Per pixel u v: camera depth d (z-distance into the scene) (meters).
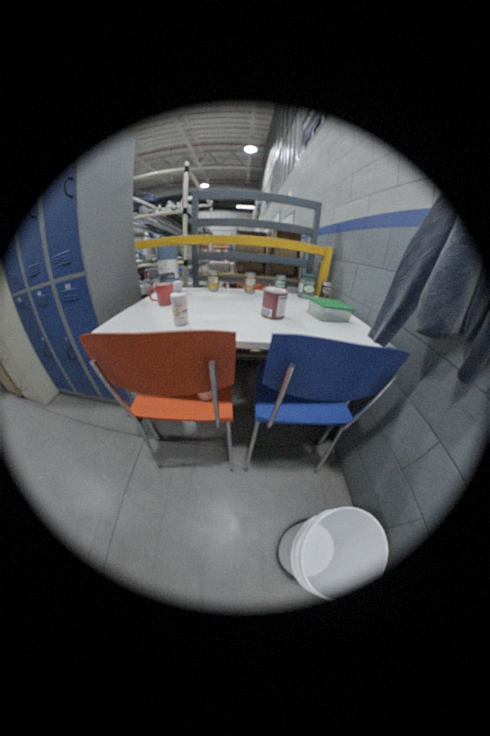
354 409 0.776
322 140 0.681
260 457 0.867
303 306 0.801
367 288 0.688
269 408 0.620
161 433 0.939
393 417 0.510
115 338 0.293
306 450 0.902
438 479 0.247
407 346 0.472
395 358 0.331
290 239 1.006
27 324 0.642
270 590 0.303
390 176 0.340
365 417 0.681
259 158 4.413
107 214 0.534
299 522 0.562
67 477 0.549
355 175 0.541
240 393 1.290
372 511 0.459
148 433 0.924
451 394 0.281
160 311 0.632
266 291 0.558
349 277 0.830
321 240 1.116
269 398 0.666
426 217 0.231
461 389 0.249
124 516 0.499
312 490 0.695
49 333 0.698
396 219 0.411
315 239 0.959
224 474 0.773
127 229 0.726
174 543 0.453
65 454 0.653
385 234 0.498
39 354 0.789
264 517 0.591
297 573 0.244
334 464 0.811
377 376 0.372
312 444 0.935
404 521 0.293
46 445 0.644
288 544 0.395
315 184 1.022
